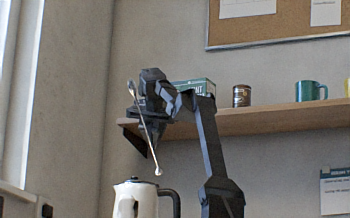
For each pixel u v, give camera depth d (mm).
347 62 2765
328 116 2596
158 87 2197
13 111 2627
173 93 2161
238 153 2814
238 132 2793
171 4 3105
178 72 3002
